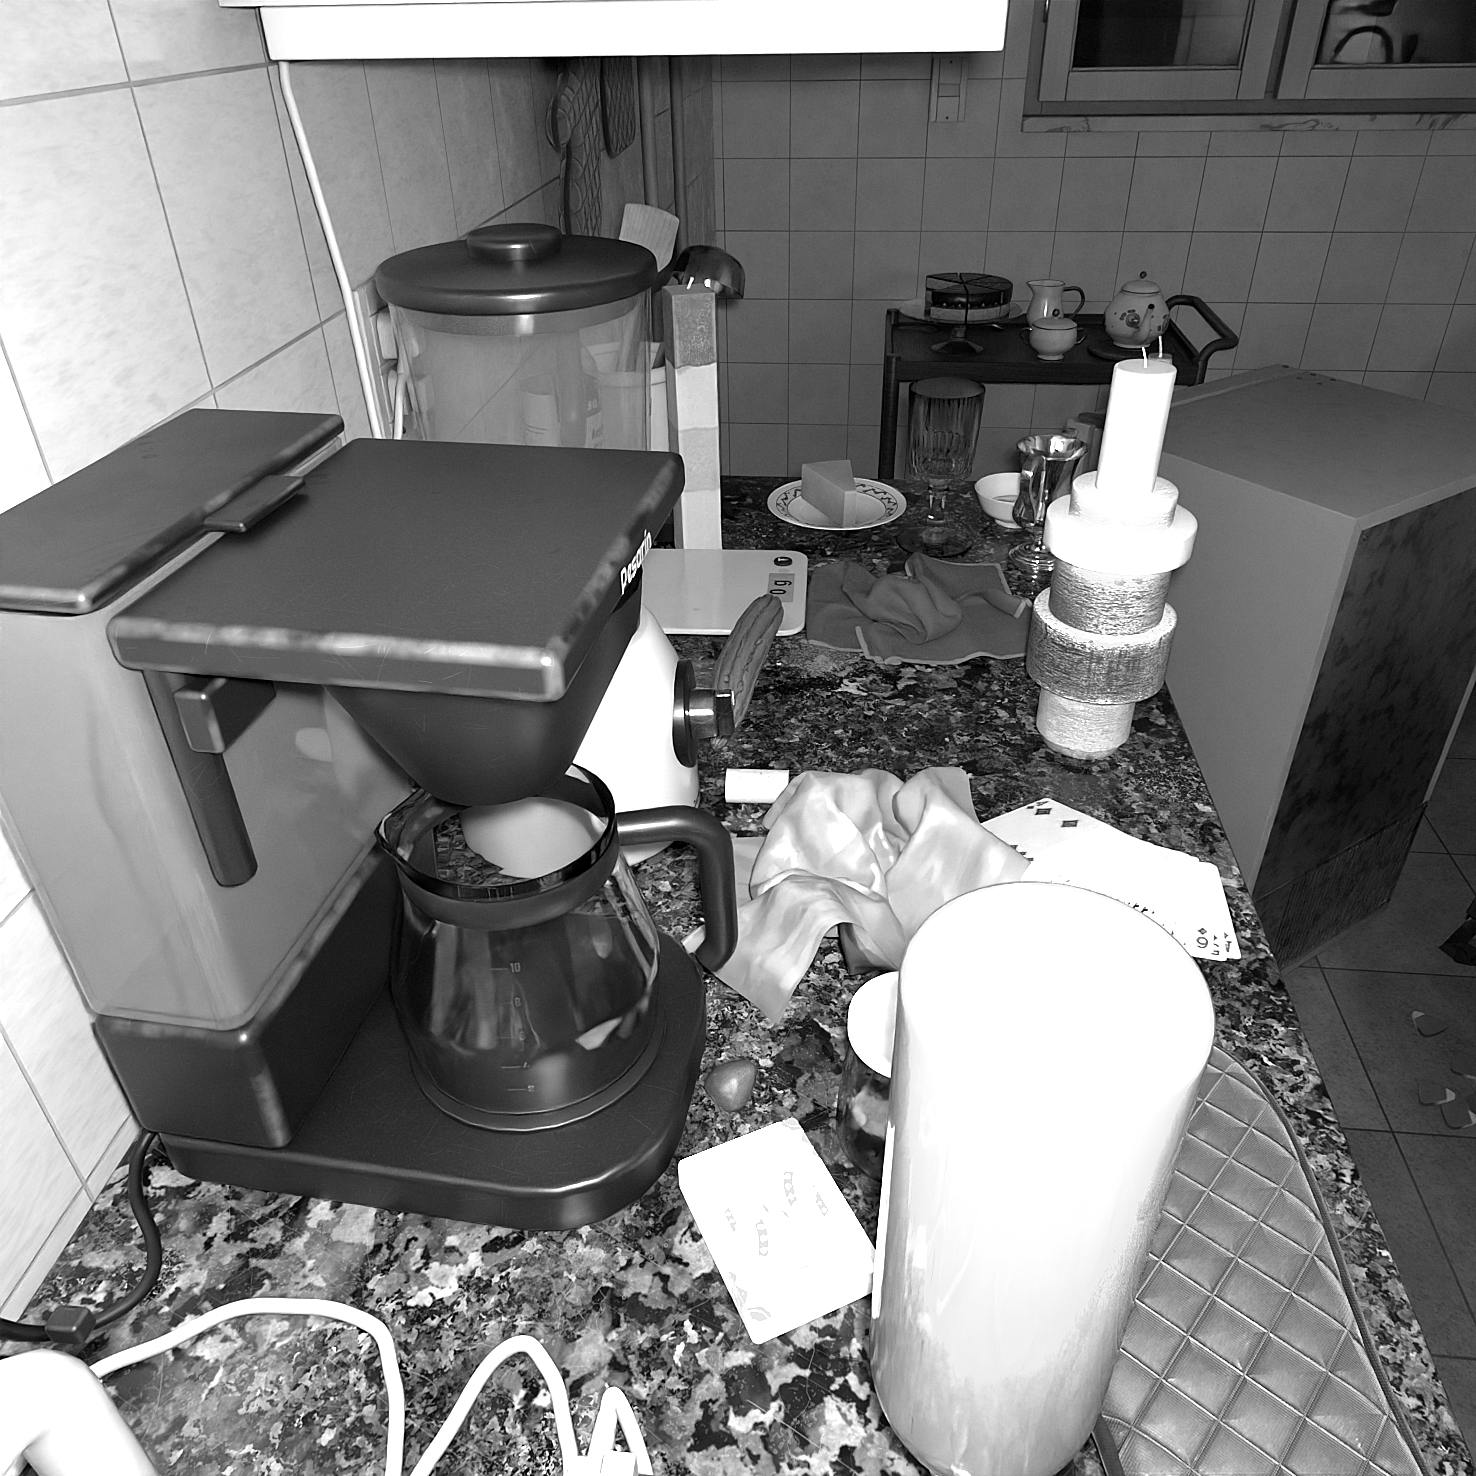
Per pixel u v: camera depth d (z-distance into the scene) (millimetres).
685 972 633
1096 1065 270
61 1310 380
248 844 446
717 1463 457
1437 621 1588
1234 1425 440
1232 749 1592
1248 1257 497
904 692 945
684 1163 553
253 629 375
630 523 443
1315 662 1446
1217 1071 581
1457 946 1906
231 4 622
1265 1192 523
